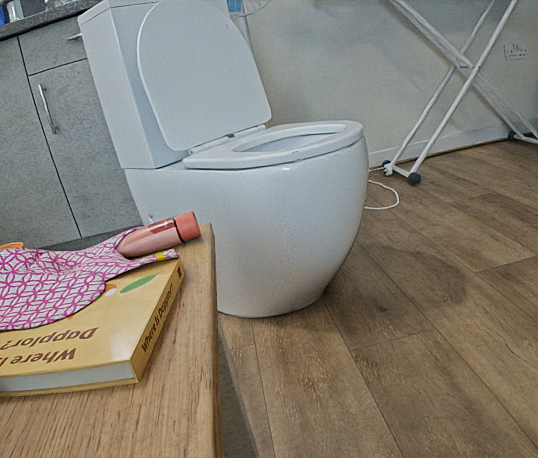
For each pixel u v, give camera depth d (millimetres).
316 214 890
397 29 2002
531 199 1462
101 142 1449
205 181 960
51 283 385
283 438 739
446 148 2219
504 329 879
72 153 1448
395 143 2190
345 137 865
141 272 385
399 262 1238
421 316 982
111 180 1496
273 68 1991
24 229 1510
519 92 2183
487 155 2043
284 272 977
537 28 2074
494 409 696
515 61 2123
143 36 973
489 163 1923
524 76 2156
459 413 708
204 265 418
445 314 971
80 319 323
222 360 545
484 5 2005
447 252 1237
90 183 1490
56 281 388
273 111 2056
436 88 2122
